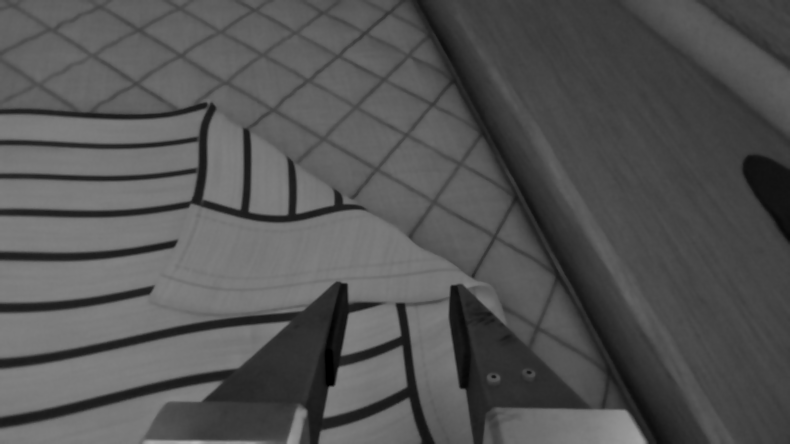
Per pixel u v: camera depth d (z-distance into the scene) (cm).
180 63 39.6
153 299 26.5
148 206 30.3
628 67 51.1
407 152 37.4
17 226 28.2
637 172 41.5
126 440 22.6
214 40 42.0
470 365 11.3
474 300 13.1
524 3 55.9
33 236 27.9
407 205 34.2
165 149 33.1
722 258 37.1
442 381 26.5
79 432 22.5
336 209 31.0
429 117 40.3
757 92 49.4
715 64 52.3
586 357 29.6
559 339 30.0
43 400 23.0
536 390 9.5
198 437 7.9
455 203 35.1
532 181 37.5
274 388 9.4
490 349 10.9
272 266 28.7
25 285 26.2
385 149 37.3
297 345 10.9
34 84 35.8
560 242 35.2
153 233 29.2
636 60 52.2
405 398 25.6
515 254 33.3
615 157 42.2
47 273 26.8
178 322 26.2
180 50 40.6
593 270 32.1
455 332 12.7
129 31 41.0
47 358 24.1
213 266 28.1
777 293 35.8
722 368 31.4
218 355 25.5
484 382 9.7
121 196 30.4
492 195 36.1
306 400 9.1
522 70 47.9
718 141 45.8
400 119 39.5
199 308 26.6
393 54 44.8
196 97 37.7
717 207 40.4
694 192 41.1
